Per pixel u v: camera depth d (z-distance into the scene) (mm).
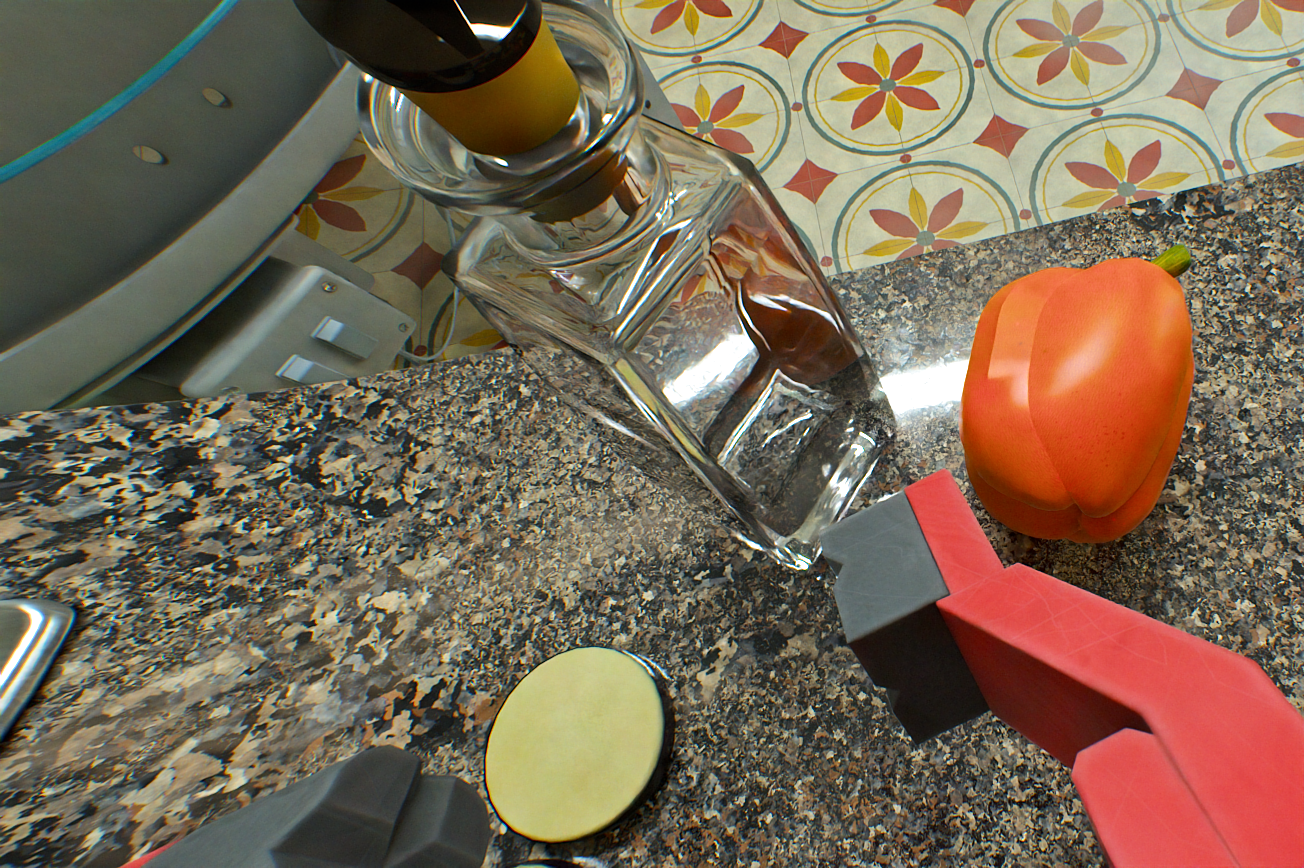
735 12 1675
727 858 229
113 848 249
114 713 263
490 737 237
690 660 251
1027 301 215
